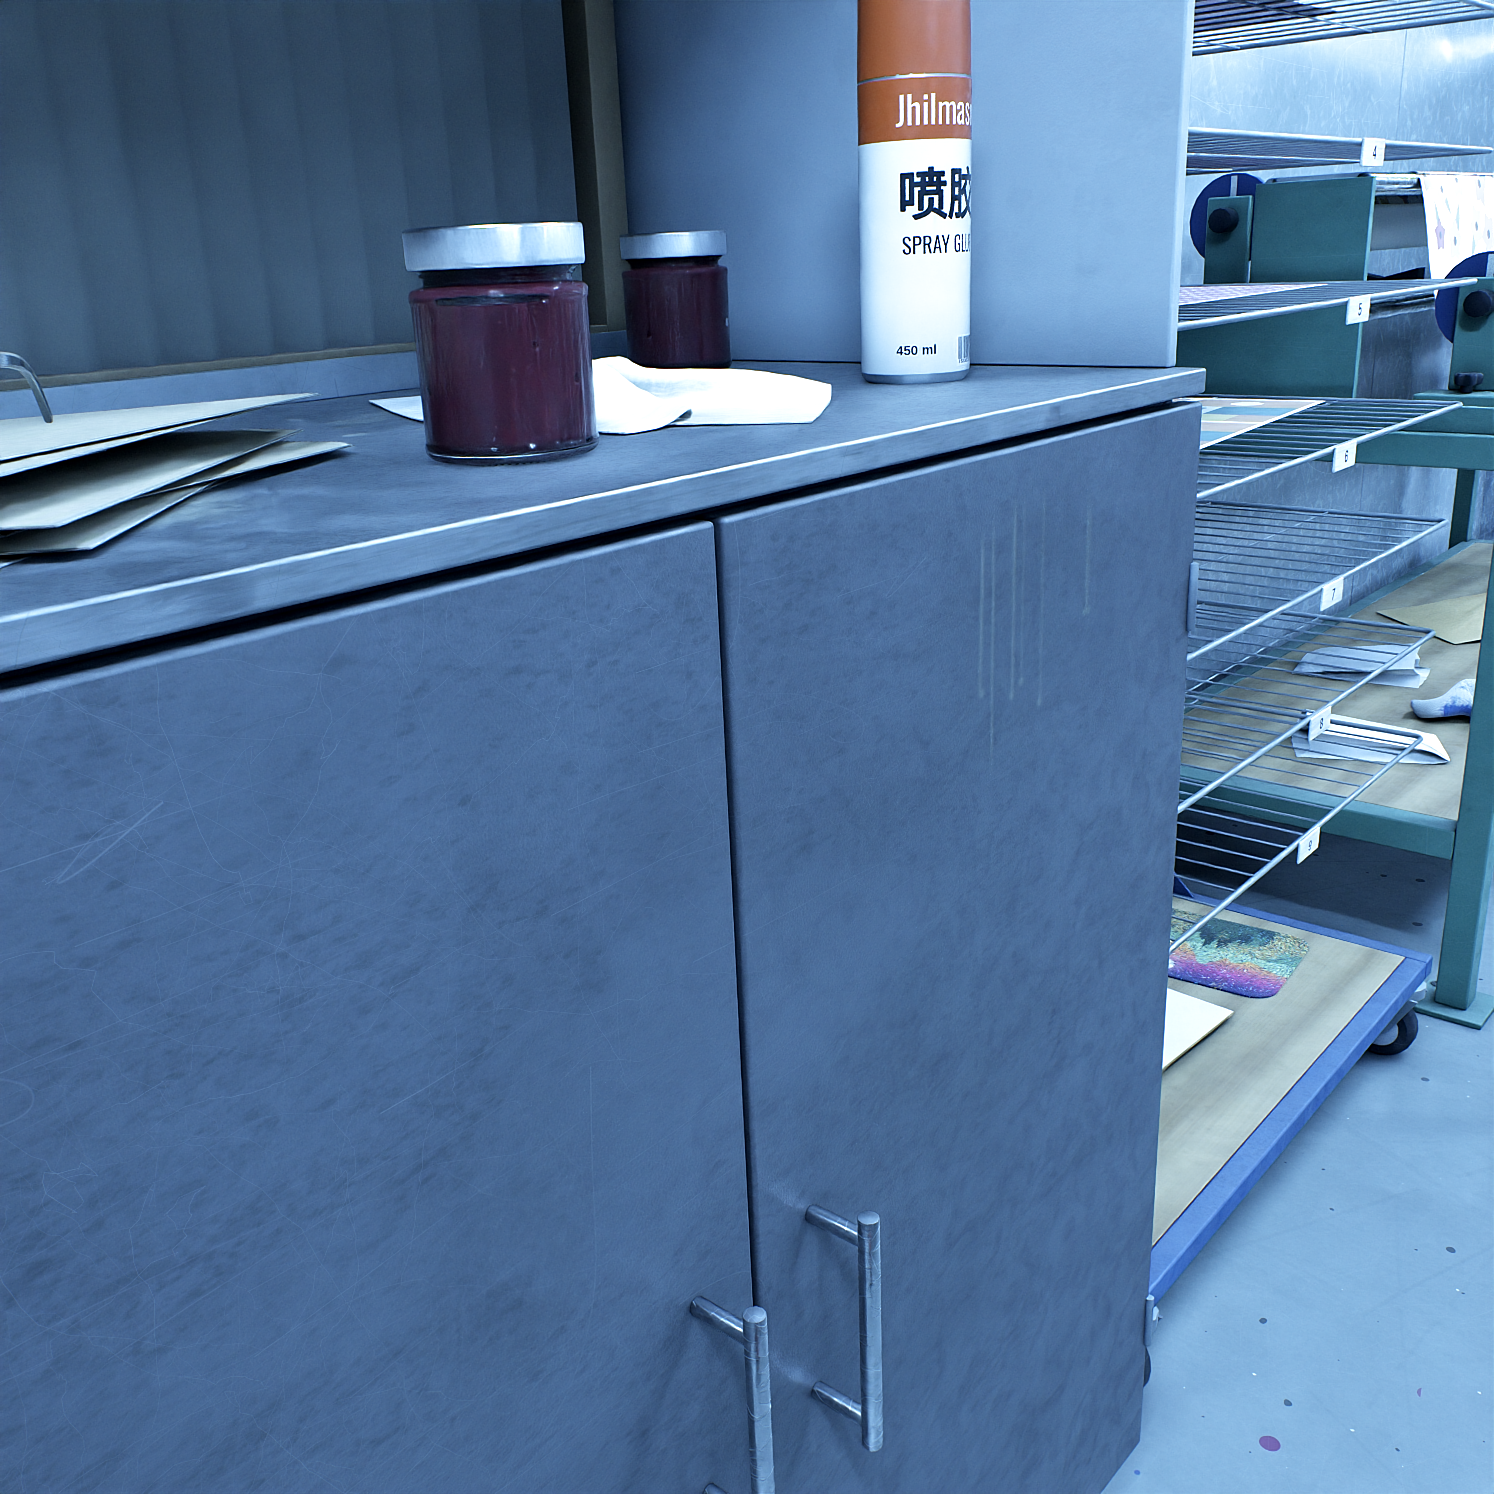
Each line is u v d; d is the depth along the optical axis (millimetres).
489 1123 532
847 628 645
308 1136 471
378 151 968
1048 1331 964
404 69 978
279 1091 459
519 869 520
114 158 830
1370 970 1718
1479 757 1755
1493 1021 1842
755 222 1056
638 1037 588
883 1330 791
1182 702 940
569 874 540
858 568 643
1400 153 1461
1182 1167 1374
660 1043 599
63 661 402
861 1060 721
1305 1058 1543
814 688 635
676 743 572
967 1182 834
